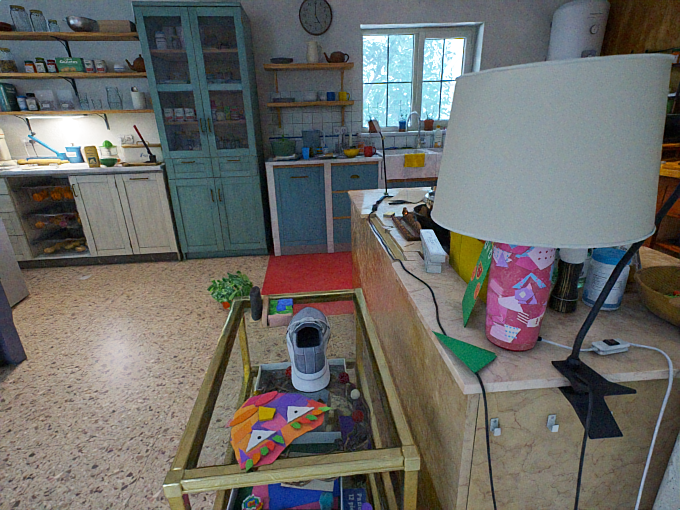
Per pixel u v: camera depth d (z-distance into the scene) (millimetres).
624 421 723
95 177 3216
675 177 2309
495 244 683
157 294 2906
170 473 650
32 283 3184
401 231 1438
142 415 1726
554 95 473
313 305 2657
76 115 3392
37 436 1640
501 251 666
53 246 3529
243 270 3306
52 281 3210
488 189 539
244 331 1298
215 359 949
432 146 3964
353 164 3383
